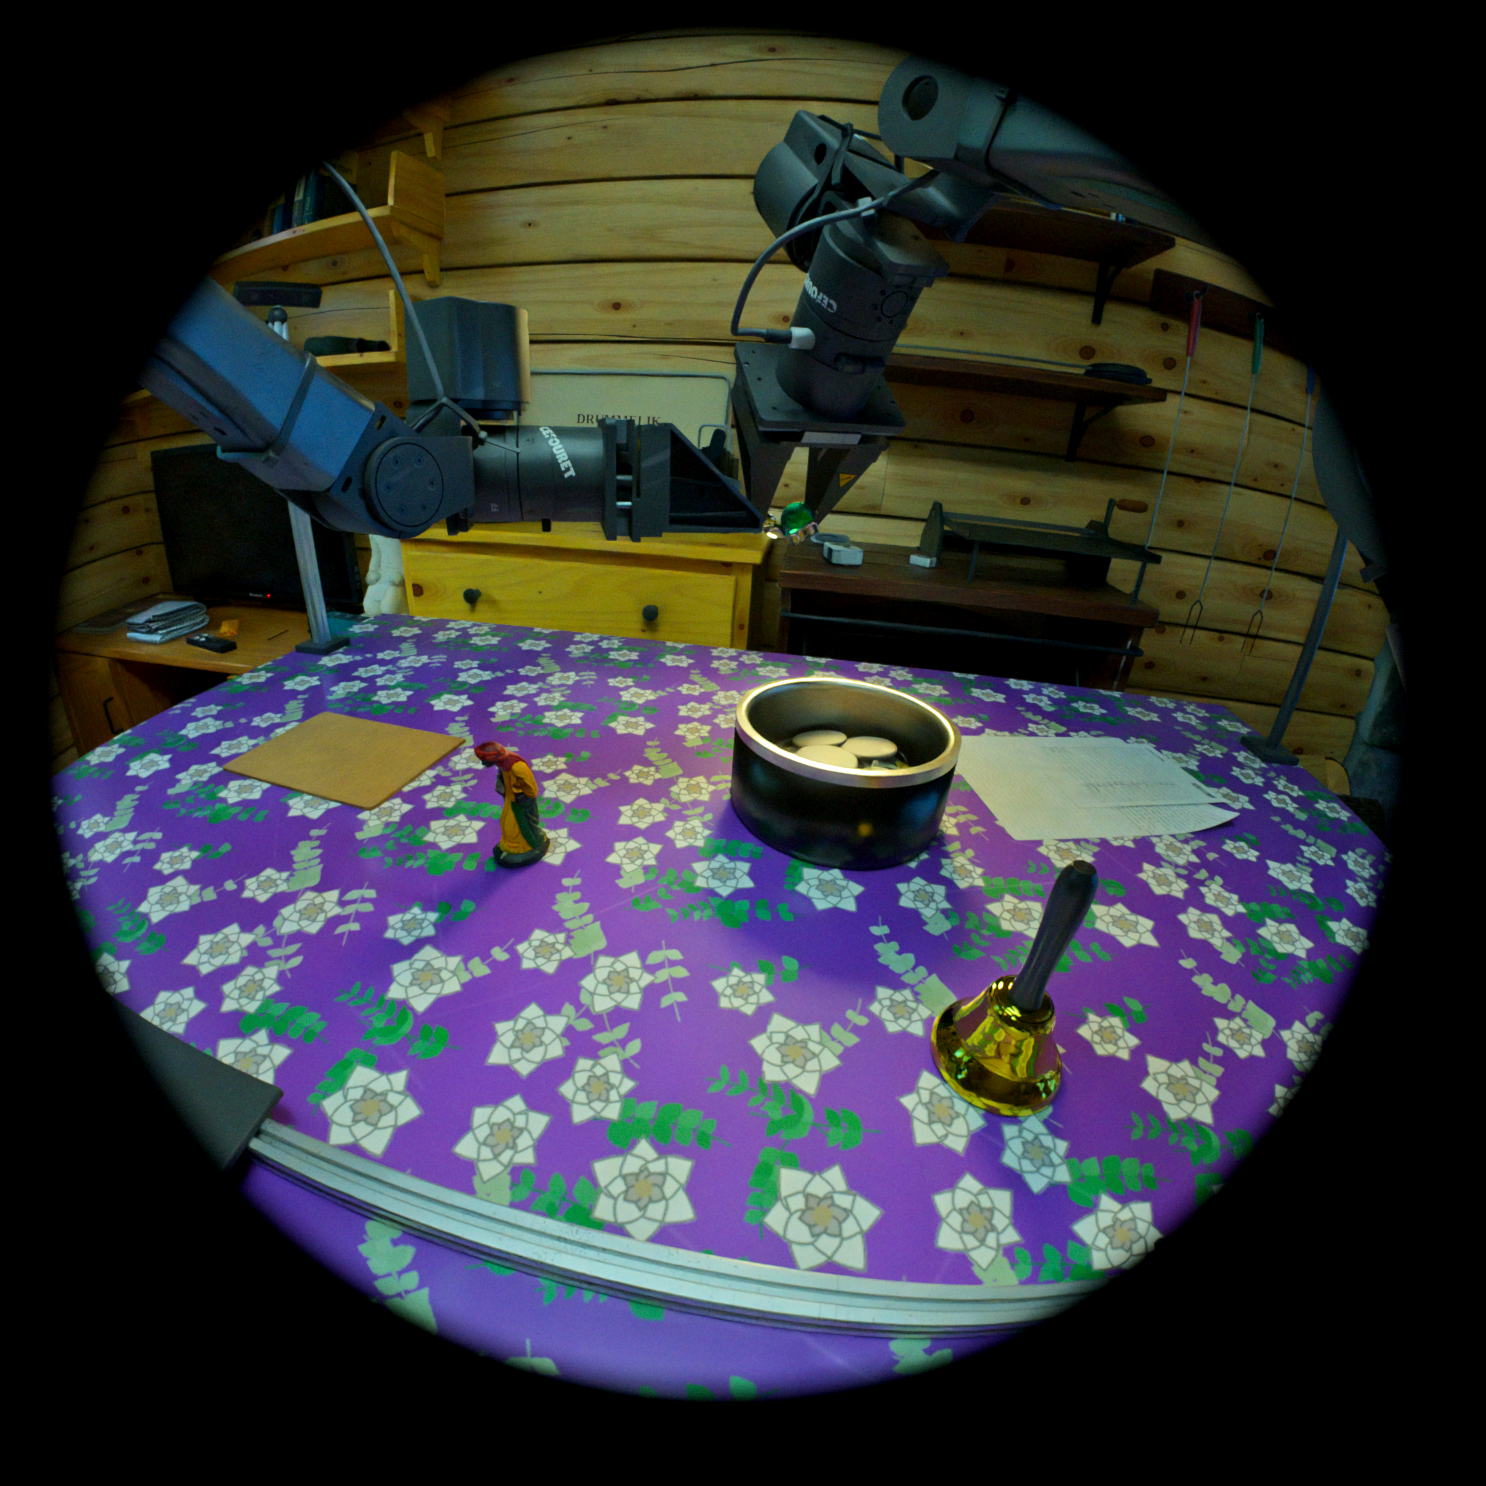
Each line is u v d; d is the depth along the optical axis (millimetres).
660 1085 316
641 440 350
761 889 468
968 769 666
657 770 625
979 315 1203
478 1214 230
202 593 1616
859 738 608
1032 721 801
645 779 608
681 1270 220
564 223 1236
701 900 453
